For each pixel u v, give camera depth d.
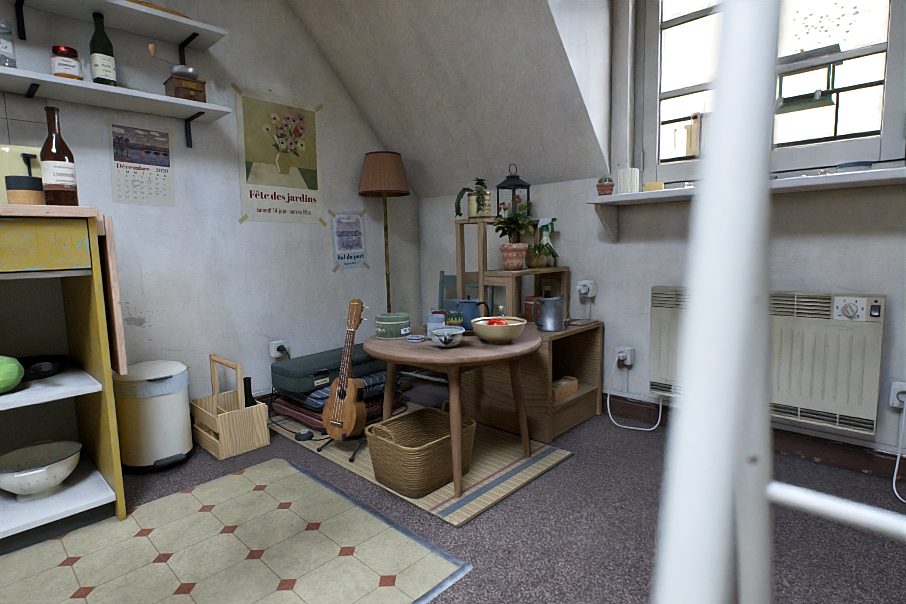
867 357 1.457
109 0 1.604
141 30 1.818
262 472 1.693
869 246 1.527
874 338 1.442
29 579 1.166
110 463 1.417
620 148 2.046
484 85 2.068
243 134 2.162
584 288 2.138
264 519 1.399
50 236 1.257
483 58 1.971
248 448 1.875
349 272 2.610
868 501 1.415
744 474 0.240
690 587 0.106
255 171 2.210
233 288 2.171
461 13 1.871
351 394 1.791
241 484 1.610
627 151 2.030
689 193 1.671
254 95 2.187
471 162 2.460
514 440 1.903
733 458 0.107
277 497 1.520
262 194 2.240
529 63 1.884
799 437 1.698
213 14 2.046
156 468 1.721
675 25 1.914
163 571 1.183
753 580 0.254
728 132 0.112
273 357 2.326
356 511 1.429
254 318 2.248
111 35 1.797
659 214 1.961
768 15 0.112
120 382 1.679
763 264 0.208
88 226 1.315
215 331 2.126
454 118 2.295
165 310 1.979
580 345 2.201
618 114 2.038
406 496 1.491
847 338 1.485
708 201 0.114
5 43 1.450
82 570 1.194
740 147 0.110
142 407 1.690
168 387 1.727
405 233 2.878
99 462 1.538
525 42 1.827
